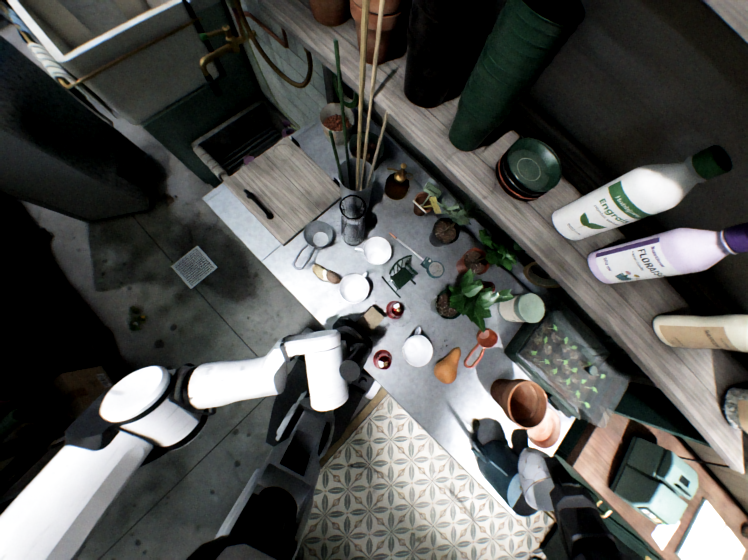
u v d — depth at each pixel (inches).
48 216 55.28
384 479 53.03
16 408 29.87
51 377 43.54
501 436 26.14
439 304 25.72
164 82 37.10
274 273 26.79
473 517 53.47
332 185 29.19
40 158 36.54
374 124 29.38
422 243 29.80
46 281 46.34
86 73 29.48
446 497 53.75
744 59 8.51
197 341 54.18
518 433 26.44
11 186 39.48
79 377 40.16
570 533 10.24
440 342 27.52
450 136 16.12
